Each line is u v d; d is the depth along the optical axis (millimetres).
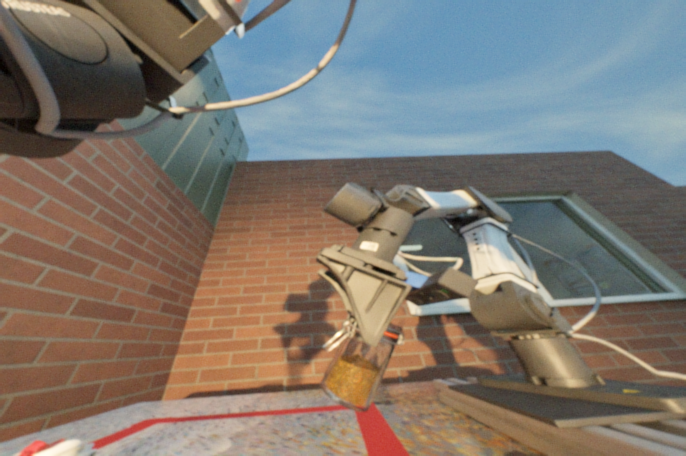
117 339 736
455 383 392
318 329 1098
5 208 493
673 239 1491
